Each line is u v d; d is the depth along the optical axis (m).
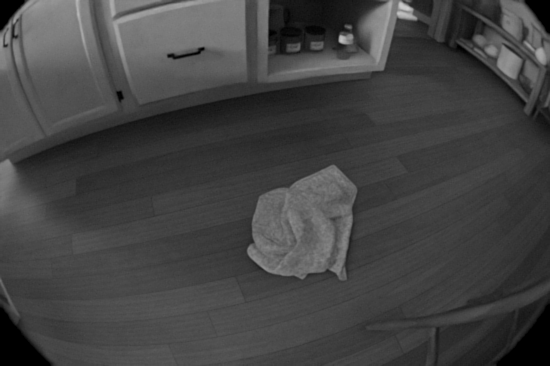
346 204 0.818
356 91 1.236
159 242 0.763
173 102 1.094
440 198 0.874
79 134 1.022
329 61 1.146
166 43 0.786
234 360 0.551
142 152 0.979
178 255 0.741
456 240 0.768
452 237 0.776
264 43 0.928
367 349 0.566
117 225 0.787
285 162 0.961
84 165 0.935
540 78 1.014
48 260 0.670
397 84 1.303
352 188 0.878
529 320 0.390
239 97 1.182
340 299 0.670
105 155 0.969
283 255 0.720
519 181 0.923
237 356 0.560
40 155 0.967
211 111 1.122
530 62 1.294
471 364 0.435
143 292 0.659
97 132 1.050
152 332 0.583
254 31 0.875
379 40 1.106
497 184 0.913
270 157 0.973
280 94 1.199
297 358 0.559
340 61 1.151
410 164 0.968
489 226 0.792
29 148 0.859
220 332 0.604
